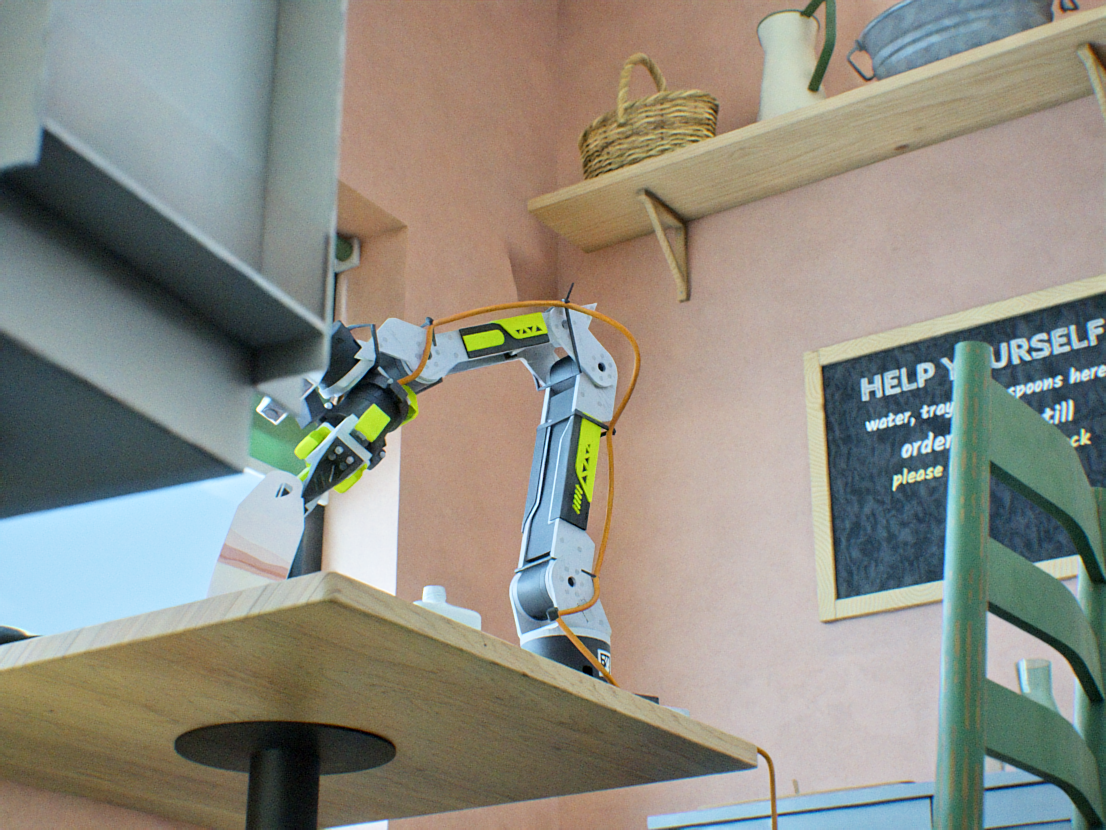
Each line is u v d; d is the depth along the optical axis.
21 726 1.783
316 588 1.431
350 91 3.706
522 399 3.985
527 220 4.178
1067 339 3.449
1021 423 1.389
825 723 3.476
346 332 1.847
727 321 3.922
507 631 3.734
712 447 3.833
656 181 3.911
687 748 1.866
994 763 3.267
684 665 3.692
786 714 3.528
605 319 2.024
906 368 3.621
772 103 3.796
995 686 1.294
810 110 3.684
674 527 3.819
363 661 1.577
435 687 1.653
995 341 3.532
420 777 1.987
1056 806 2.743
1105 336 3.409
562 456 1.998
